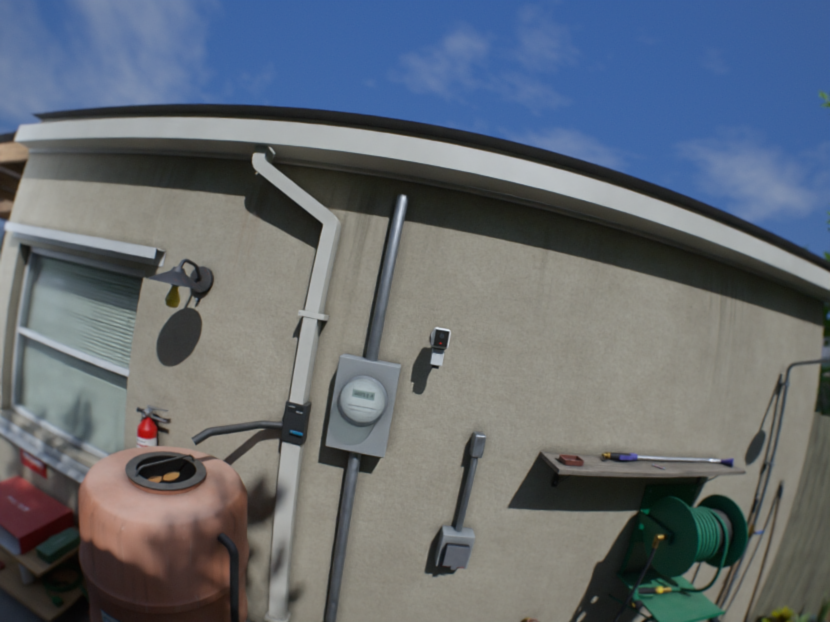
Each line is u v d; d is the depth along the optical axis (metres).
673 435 1.269
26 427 1.148
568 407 1.263
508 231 1.305
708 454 1.268
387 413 1.151
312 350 1.192
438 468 1.229
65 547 0.939
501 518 1.221
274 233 1.273
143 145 1.224
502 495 1.228
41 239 1.223
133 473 0.775
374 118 1.241
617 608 1.197
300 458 1.182
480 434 1.209
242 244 1.265
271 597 1.101
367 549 1.192
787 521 1.273
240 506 0.904
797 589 1.236
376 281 1.273
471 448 1.208
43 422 1.223
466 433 1.243
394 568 1.189
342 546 1.133
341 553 1.131
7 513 0.856
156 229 1.256
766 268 1.266
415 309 1.270
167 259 1.249
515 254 1.299
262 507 1.189
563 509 1.231
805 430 1.297
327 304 1.260
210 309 1.241
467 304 1.278
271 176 1.183
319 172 1.297
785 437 1.289
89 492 0.644
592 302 1.297
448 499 1.221
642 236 1.321
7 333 1.196
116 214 1.253
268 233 1.272
